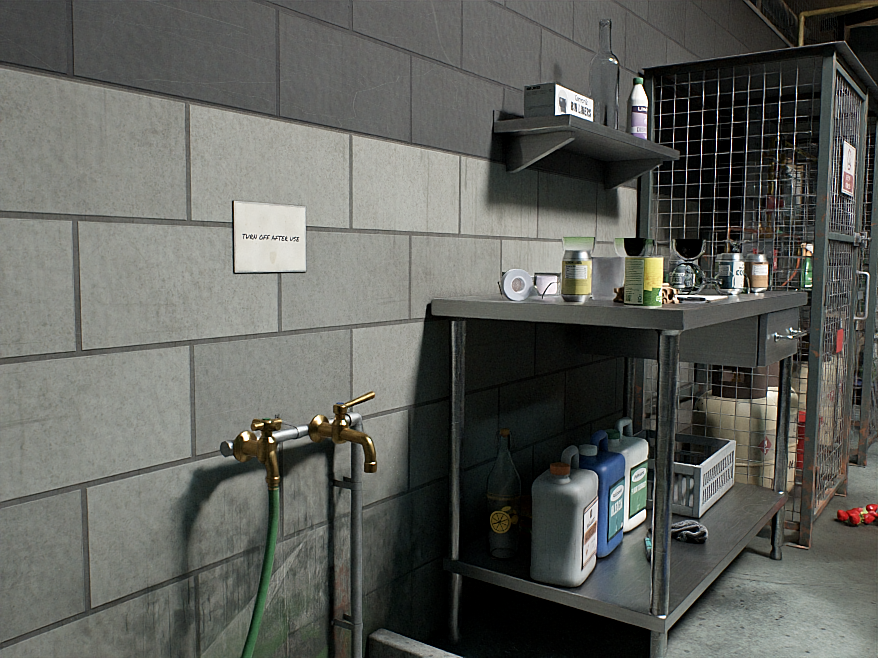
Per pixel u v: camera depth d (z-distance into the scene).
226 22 1.345
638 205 2.876
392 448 1.784
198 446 1.349
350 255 1.633
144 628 1.282
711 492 2.321
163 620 1.311
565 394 2.480
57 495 1.149
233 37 1.359
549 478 1.767
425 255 1.843
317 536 1.600
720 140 3.381
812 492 2.570
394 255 1.750
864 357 3.591
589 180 2.532
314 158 1.533
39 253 1.108
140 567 1.270
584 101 2.128
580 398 2.571
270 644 1.510
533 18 2.185
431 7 1.807
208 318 1.351
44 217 1.110
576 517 1.723
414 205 1.798
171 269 1.285
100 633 1.218
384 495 1.771
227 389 1.393
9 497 1.093
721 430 2.785
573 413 2.535
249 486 1.447
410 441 1.838
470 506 2.066
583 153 2.425
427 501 1.907
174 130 1.274
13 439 1.093
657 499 1.587
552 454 2.431
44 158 1.105
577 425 2.564
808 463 2.570
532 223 2.246
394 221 1.743
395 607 1.828
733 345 2.120
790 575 2.364
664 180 3.076
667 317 1.523
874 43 6.967
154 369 1.270
